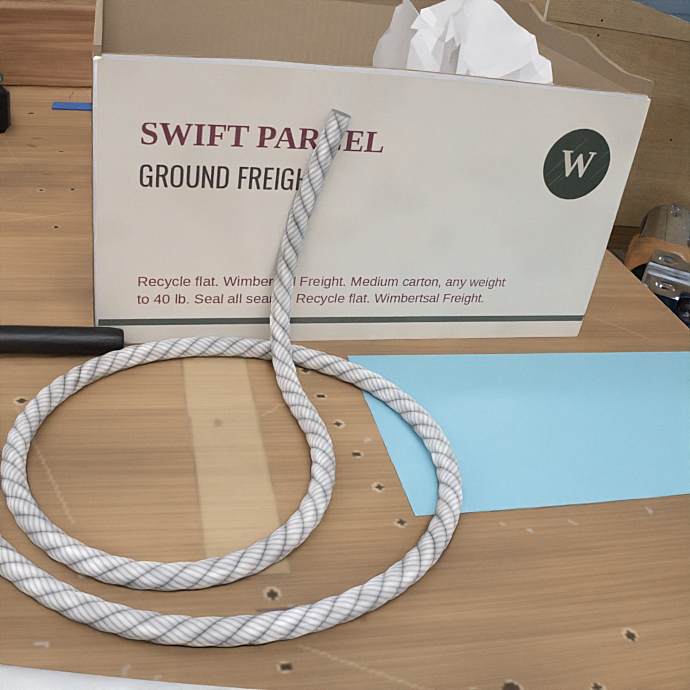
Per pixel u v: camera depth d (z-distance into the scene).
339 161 0.442
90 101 0.873
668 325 0.577
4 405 0.415
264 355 0.473
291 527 0.349
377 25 0.640
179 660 0.299
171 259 0.453
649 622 0.337
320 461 0.390
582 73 0.524
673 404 0.487
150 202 0.432
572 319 0.537
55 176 0.681
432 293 0.502
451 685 0.302
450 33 0.489
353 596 0.320
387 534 0.368
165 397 0.437
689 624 0.338
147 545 0.346
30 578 0.309
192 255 0.455
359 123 0.433
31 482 0.370
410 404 0.436
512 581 0.351
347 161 0.443
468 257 0.493
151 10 0.598
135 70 0.393
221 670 0.297
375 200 0.460
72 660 0.292
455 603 0.337
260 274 0.470
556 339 0.540
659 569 0.365
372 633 0.320
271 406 0.441
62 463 0.383
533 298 0.520
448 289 0.503
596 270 0.519
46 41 0.880
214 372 0.462
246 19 0.617
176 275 0.459
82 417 0.414
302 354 0.470
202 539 0.353
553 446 0.437
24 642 0.296
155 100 0.404
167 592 0.326
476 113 0.443
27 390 0.428
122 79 0.394
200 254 0.455
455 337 0.524
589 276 0.520
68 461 0.385
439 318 0.513
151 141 0.415
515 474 0.414
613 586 0.354
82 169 0.701
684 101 2.773
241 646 0.307
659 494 0.411
